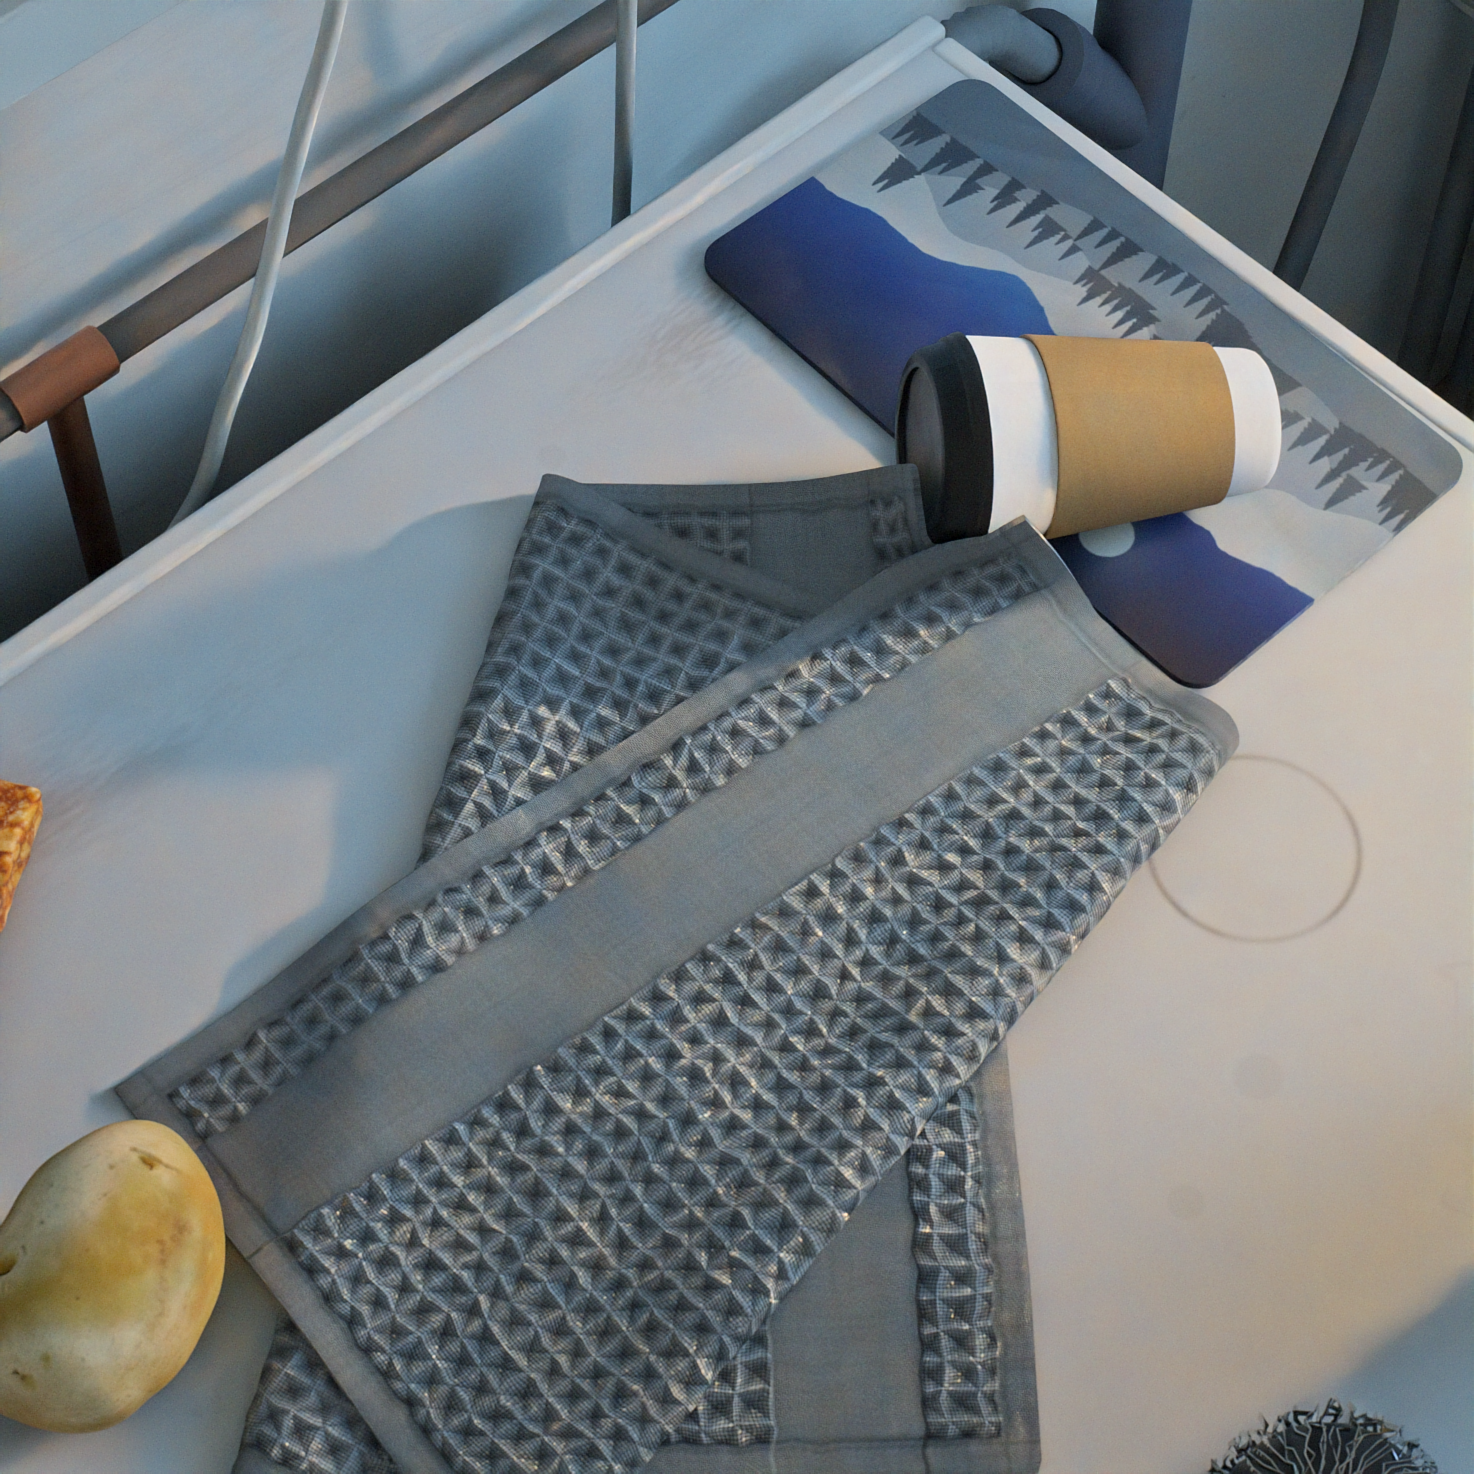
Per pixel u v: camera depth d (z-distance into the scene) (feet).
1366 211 5.916
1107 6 4.346
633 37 3.463
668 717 3.015
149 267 3.387
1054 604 3.106
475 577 3.152
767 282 3.402
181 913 2.887
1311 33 5.255
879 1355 2.591
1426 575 3.157
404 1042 2.763
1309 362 3.330
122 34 1.596
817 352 3.337
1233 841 2.948
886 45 3.641
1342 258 5.966
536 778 2.971
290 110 3.410
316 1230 2.635
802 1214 2.633
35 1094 2.756
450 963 2.822
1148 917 2.893
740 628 3.095
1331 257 5.920
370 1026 2.774
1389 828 2.956
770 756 2.982
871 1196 2.689
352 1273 2.613
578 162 3.876
